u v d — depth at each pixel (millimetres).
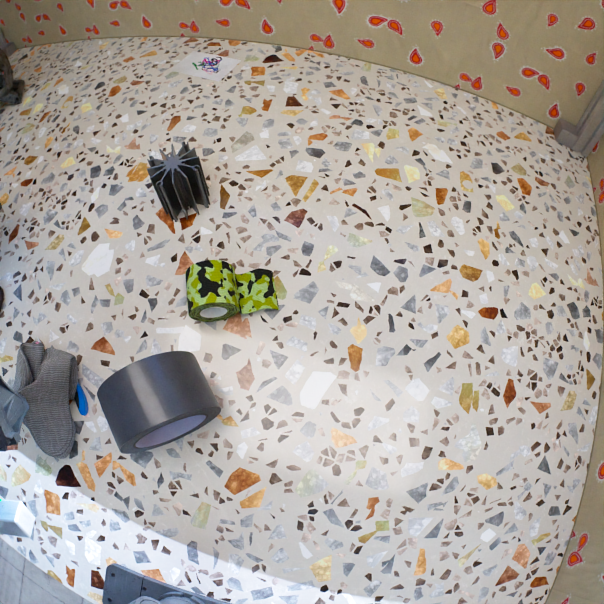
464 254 507
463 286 489
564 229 529
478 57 564
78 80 673
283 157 566
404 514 383
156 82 648
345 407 433
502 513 376
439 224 525
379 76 650
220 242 511
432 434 419
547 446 405
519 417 422
